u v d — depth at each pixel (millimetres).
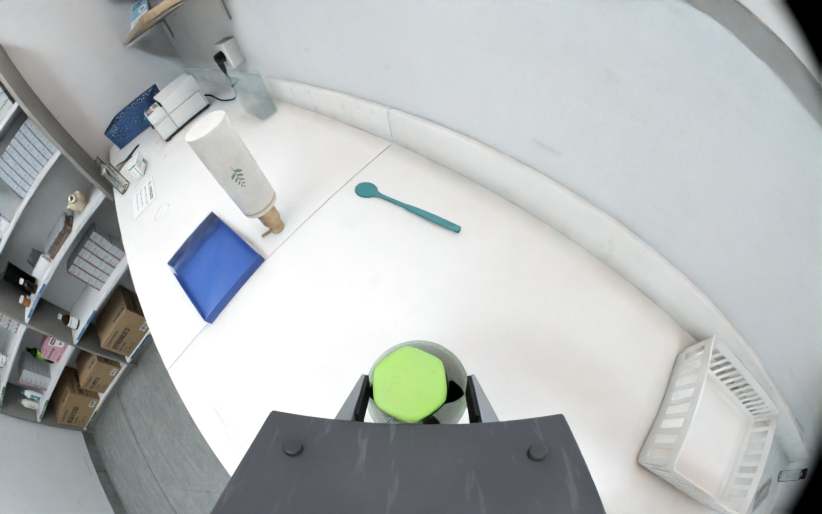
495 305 324
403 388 90
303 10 347
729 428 137
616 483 186
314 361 331
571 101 217
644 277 266
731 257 142
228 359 349
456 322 324
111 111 834
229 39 534
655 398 218
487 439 73
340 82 460
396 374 93
